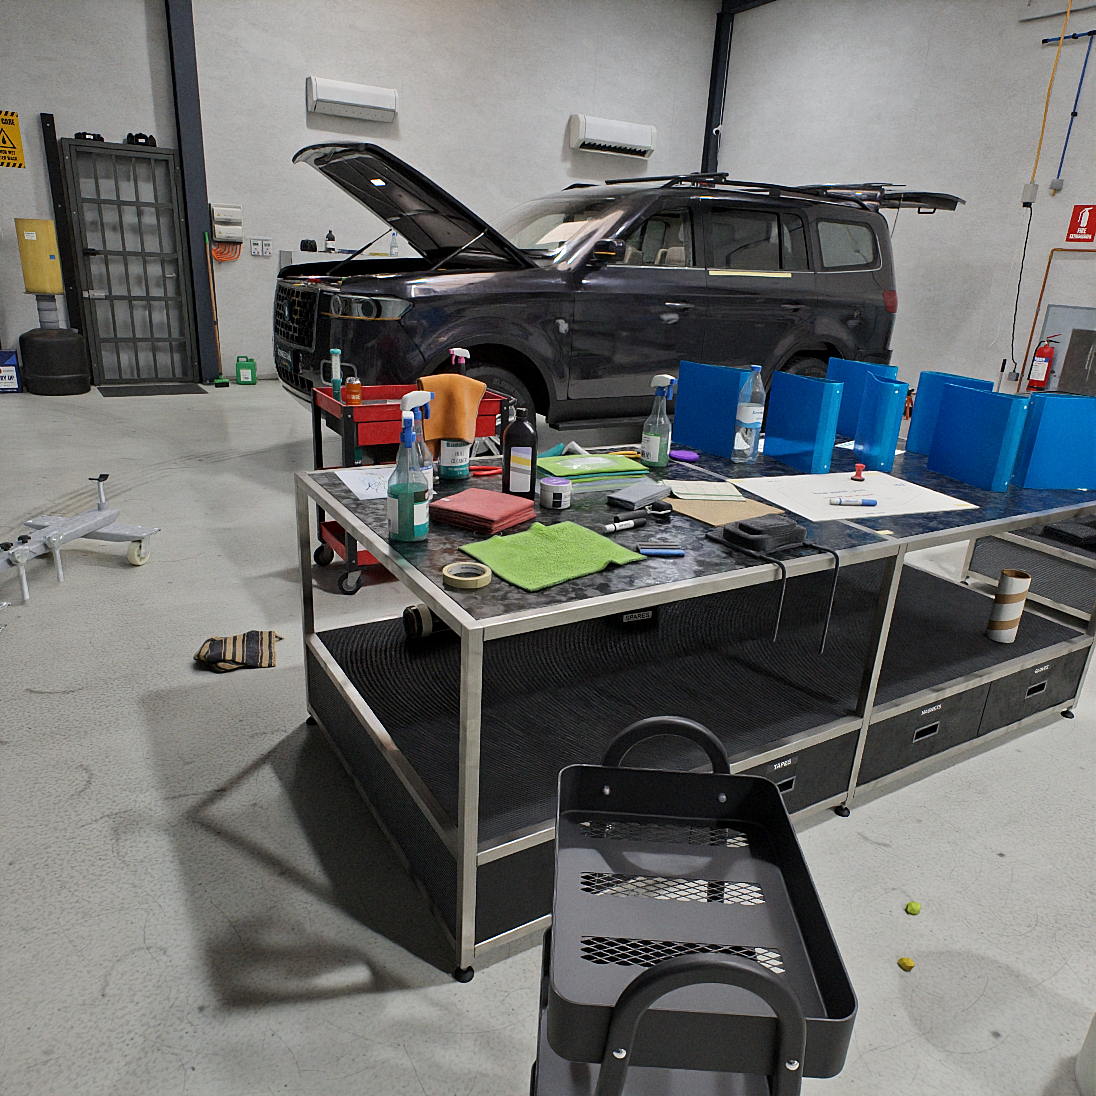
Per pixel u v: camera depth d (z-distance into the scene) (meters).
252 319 8.613
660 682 2.352
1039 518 2.371
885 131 8.701
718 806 1.190
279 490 5.033
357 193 5.734
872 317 6.619
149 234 7.913
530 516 2.070
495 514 1.964
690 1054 0.816
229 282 8.389
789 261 6.369
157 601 3.437
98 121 7.416
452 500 2.056
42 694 2.711
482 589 1.631
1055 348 7.540
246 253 8.384
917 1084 1.577
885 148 8.728
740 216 5.935
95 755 2.414
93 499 4.669
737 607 2.895
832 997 0.889
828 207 6.280
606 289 5.247
